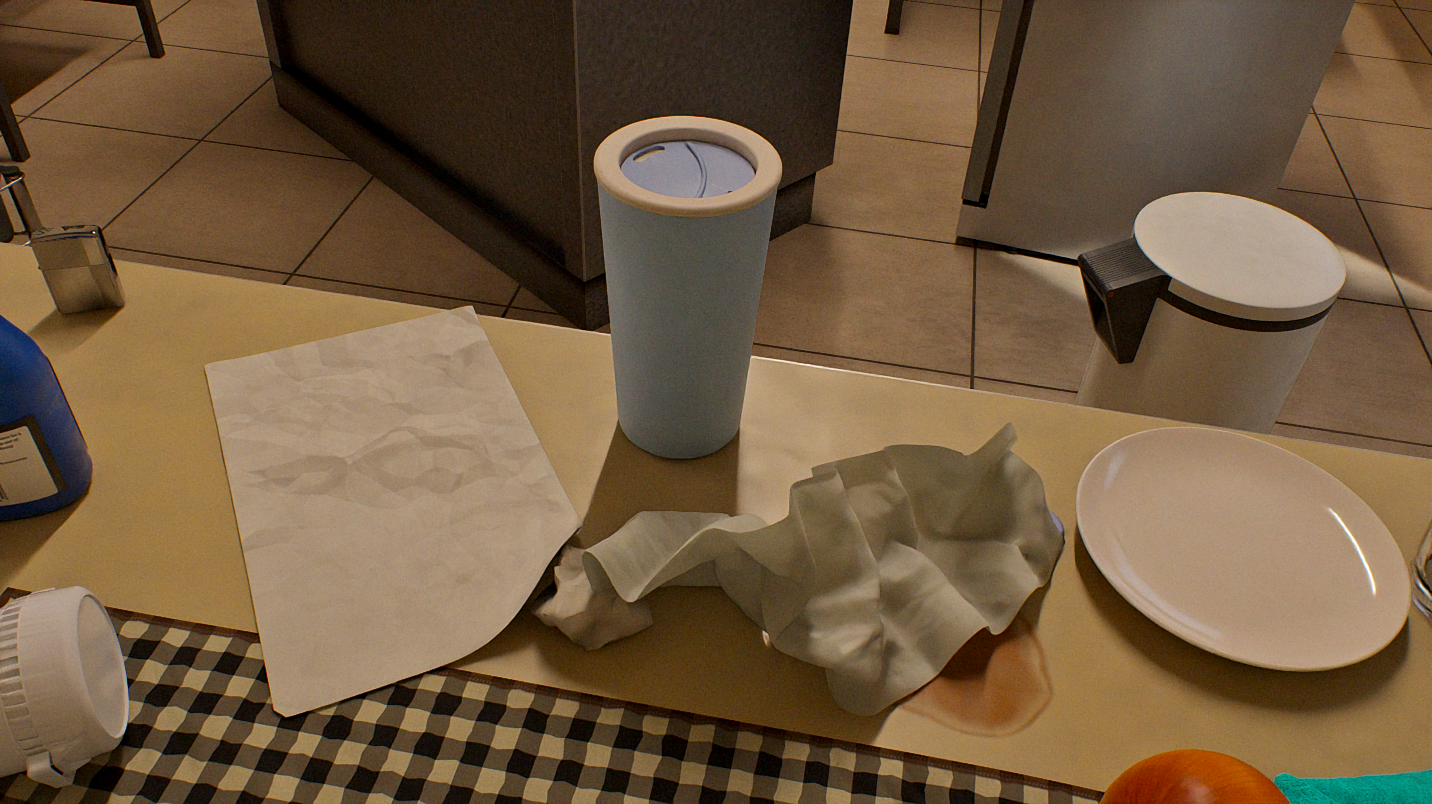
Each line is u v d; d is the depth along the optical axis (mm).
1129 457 626
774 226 2149
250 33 2751
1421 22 3171
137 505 584
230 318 704
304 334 695
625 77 1683
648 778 480
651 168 546
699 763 487
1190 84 1866
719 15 1756
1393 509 625
